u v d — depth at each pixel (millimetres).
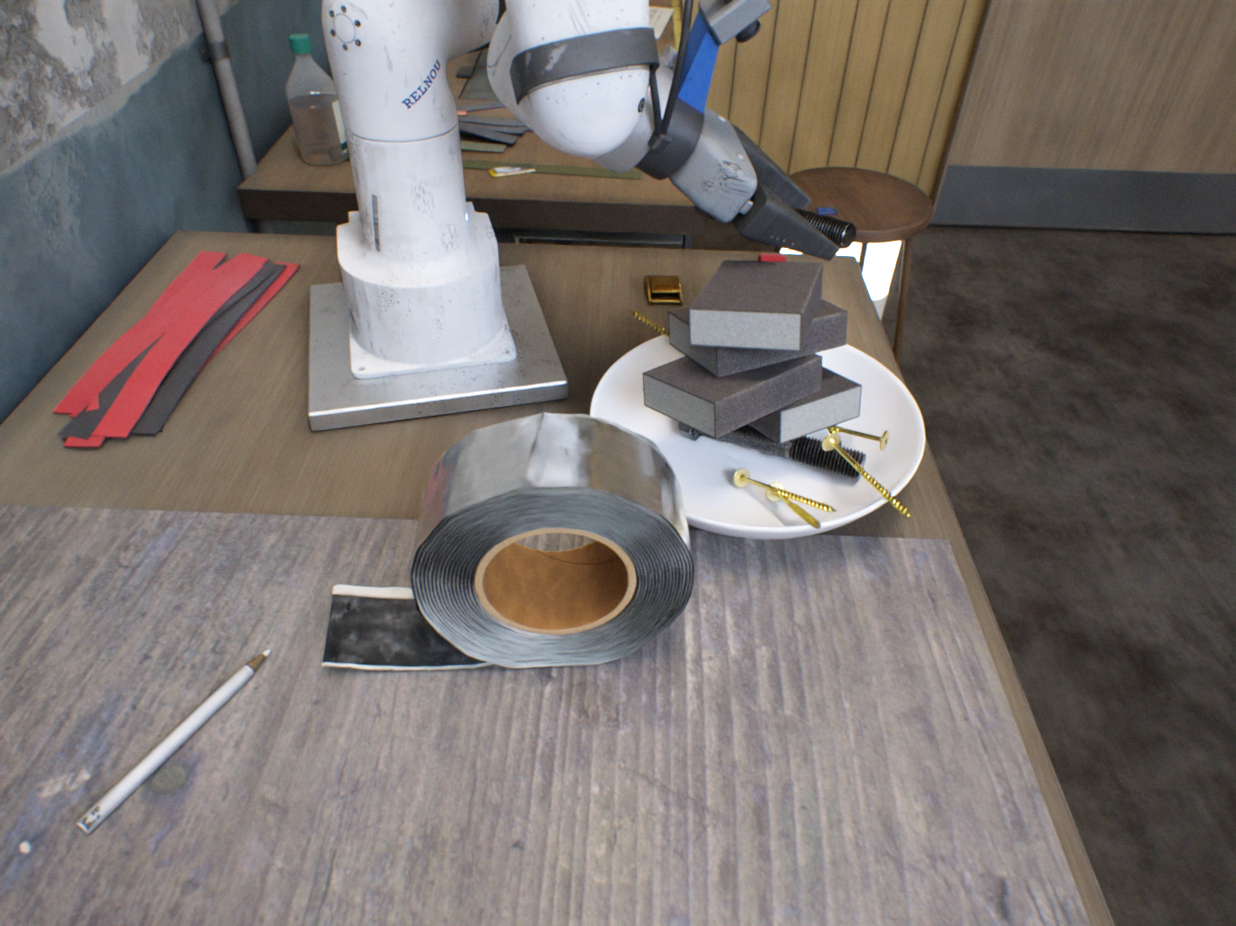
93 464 625
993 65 2415
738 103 2549
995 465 1864
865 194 1695
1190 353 2218
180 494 603
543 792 443
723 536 584
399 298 649
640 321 791
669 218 1036
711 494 605
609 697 486
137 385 679
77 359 722
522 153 1133
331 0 546
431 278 653
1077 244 2668
